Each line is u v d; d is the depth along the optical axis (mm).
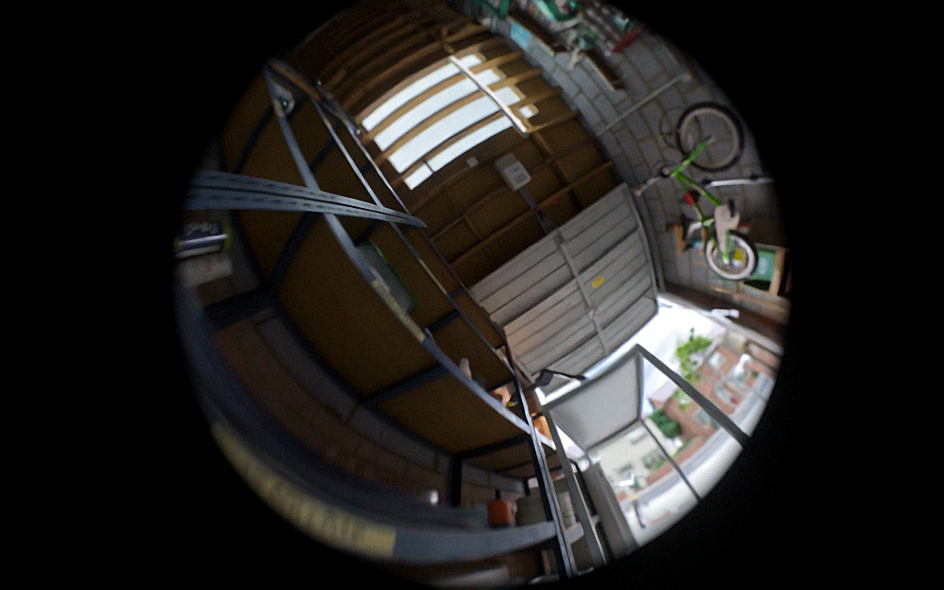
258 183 136
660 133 726
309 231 328
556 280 1681
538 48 901
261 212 291
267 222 304
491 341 1259
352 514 56
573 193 1686
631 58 423
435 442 586
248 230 299
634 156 1185
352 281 371
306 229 316
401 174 1531
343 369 454
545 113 1470
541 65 1105
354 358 439
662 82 403
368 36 768
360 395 486
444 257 1944
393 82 1246
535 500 323
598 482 498
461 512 146
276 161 253
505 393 1685
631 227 1535
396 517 87
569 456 681
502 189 1639
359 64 1032
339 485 79
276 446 59
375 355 434
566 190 1627
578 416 579
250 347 229
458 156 1630
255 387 192
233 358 168
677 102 429
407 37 956
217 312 152
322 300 383
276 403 223
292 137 239
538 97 1314
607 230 1545
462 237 1889
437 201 1767
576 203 1763
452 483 473
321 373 411
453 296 1124
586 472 630
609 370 488
